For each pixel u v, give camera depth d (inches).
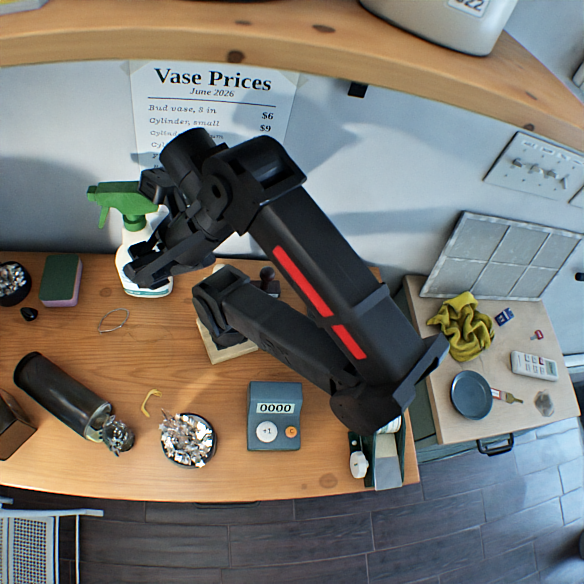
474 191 24.25
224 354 23.58
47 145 18.08
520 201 25.20
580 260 33.19
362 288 12.34
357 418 13.97
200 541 45.41
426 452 32.19
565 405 29.12
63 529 41.53
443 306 30.40
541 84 9.44
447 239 29.03
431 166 22.20
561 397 29.51
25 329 22.03
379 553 48.52
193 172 14.30
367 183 23.35
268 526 48.39
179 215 16.42
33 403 19.77
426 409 28.65
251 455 21.27
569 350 62.42
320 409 23.62
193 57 6.69
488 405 27.10
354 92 16.98
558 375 30.76
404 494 54.18
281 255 12.68
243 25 6.56
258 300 18.84
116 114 17.29
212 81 16.43
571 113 8.74
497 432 26.58
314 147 20.63
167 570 42.16
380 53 7.03
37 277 24.17
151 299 25.28
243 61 6.90
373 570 46.95
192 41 6.38
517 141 19.97
